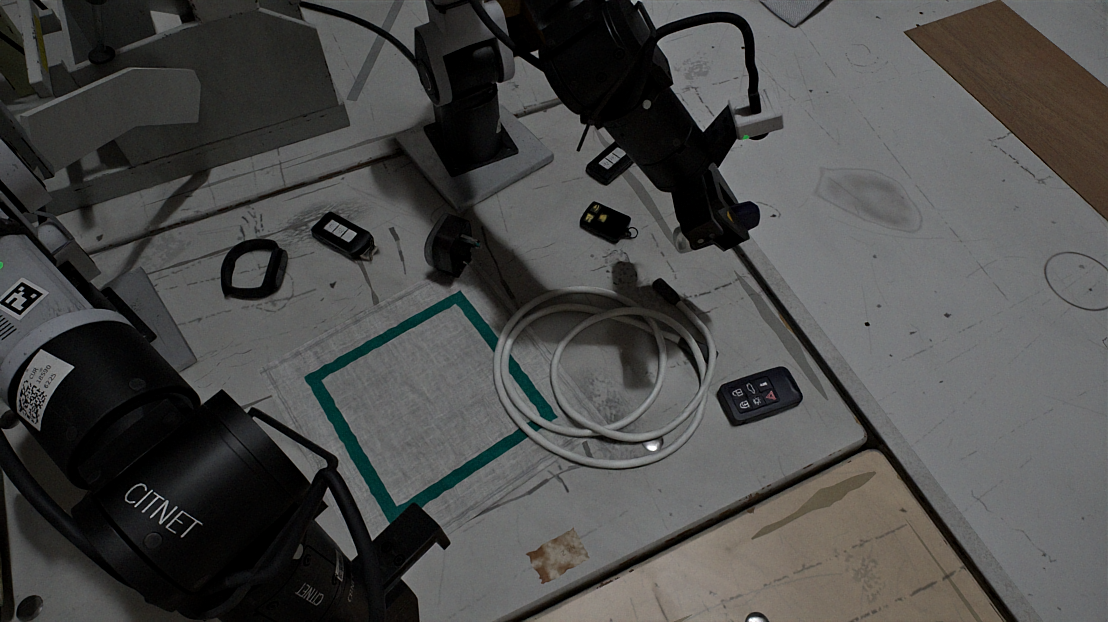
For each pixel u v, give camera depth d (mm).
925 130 985
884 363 799
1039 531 707
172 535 281
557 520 691
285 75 853
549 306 806
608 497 704
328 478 311
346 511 306
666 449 722
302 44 832
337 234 843
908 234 892
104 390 303
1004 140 978
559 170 919
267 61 829
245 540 304
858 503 705
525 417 743
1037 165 955
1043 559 693
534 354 781
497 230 868
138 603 646
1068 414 771
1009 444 753
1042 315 835
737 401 743
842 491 711
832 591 663
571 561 671
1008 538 702
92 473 284
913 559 679
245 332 790
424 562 669
